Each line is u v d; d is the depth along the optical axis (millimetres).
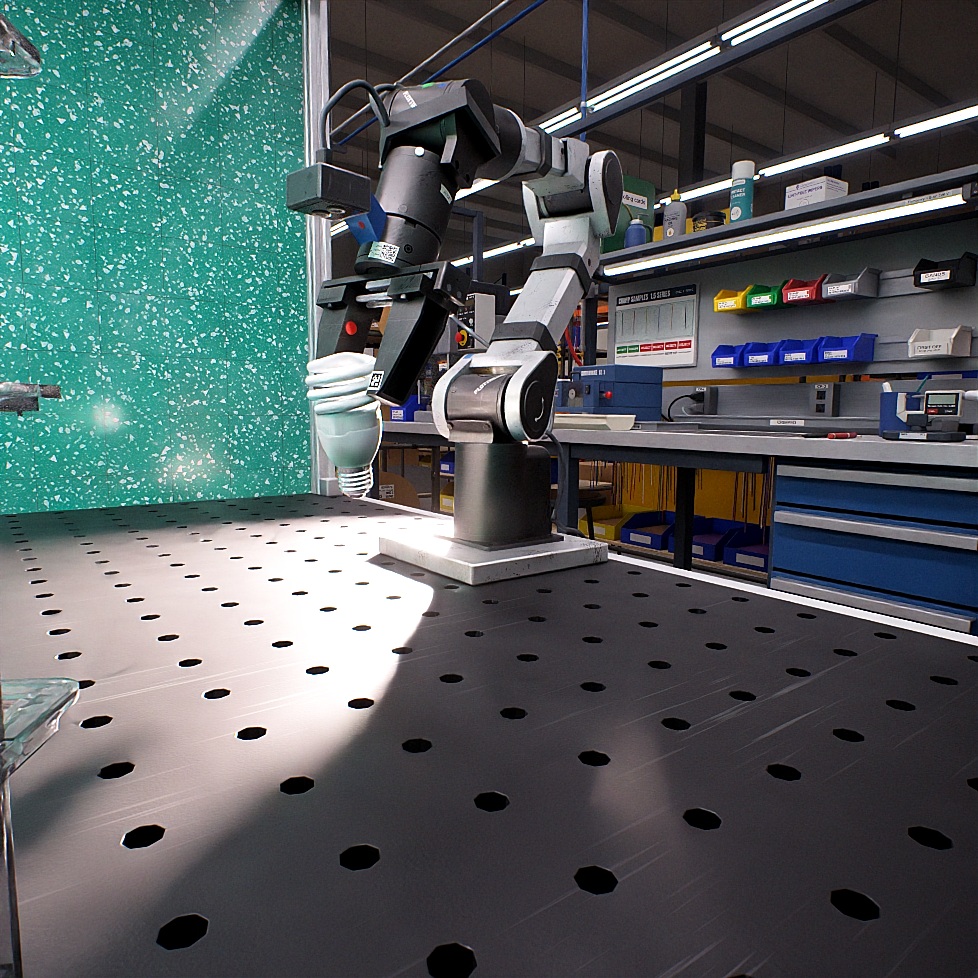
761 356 2131
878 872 206
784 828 228
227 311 1017
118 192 919
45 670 359
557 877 203
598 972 169
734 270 2337
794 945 178
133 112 921
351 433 483
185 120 959
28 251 866
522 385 580
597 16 8543
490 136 514
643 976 168
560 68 10037
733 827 228
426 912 188
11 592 509
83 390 916
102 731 292
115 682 344
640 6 8667
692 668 369
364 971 169
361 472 504
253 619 449
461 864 208
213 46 972
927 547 1387
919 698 333
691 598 507
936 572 1376
